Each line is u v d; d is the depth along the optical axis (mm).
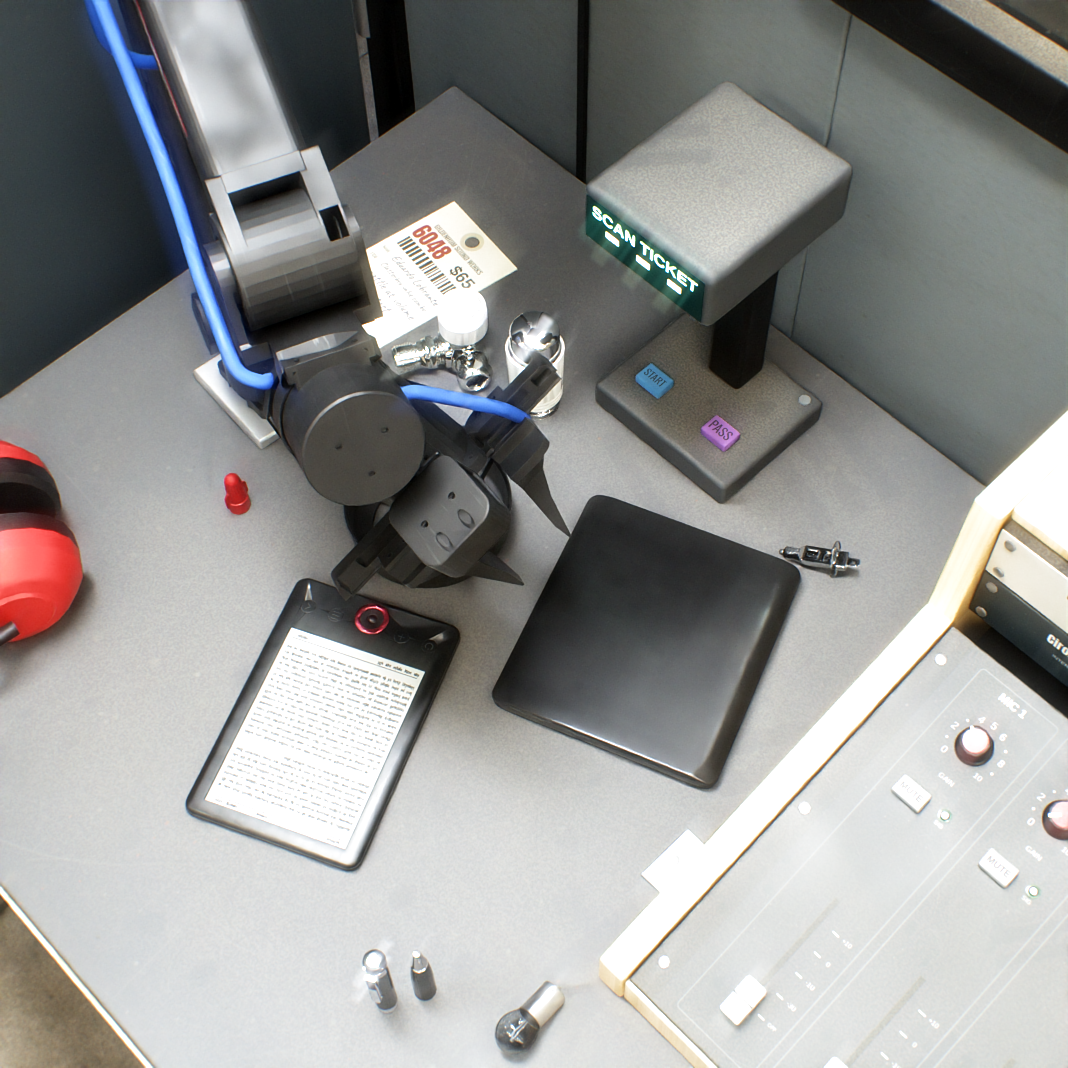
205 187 854
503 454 941
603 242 973
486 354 1171
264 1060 942
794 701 1054
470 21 1280
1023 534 897
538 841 1007
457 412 1168
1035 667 1066
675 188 948
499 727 1046
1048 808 913
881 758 952
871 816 942
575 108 1247
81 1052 1693
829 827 944
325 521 1123
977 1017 895
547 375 937
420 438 831
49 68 1143
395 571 939
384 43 1375
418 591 1096
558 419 1165
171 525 1122
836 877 933
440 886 993
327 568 1105
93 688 1061
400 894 991
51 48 1135
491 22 1259
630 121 1204
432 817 1015
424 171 1284
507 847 1005
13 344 1272
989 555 926
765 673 1064
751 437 1130
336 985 963
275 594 1095
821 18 989
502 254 1240
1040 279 989
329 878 996
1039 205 952
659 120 1176
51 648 1075
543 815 1016
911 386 1151
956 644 968
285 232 824
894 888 926
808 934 925
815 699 1055
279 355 832
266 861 1002
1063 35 898
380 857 1003
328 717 1042
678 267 929
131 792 1024
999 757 941
